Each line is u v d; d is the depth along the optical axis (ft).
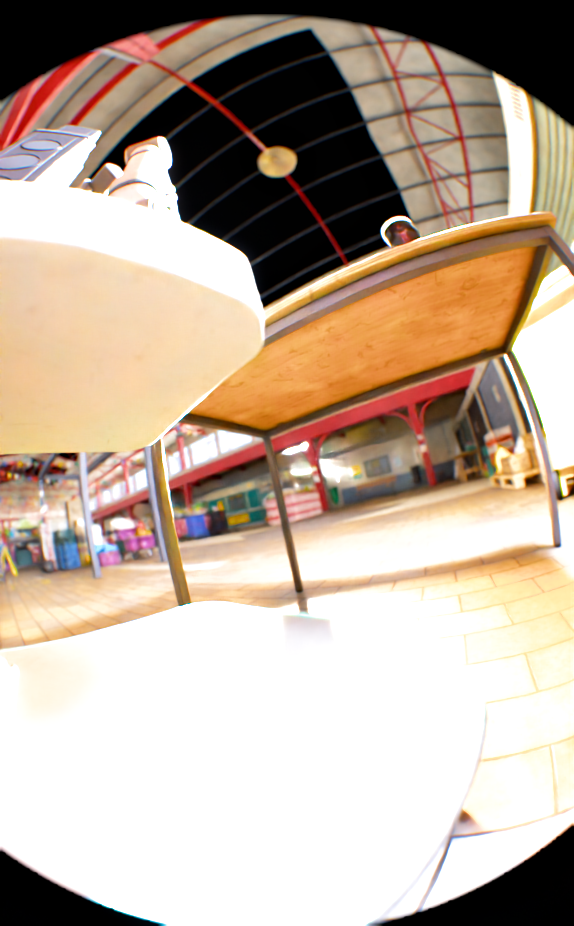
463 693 0.382
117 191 0.674
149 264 0.396
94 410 0.846
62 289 0.345
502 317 1.760
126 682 0.523
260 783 0.214
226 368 0.832
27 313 0.350
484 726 0.327
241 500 51.821
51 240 0.248
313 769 0.230
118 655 0.691
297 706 0.397
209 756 0.277
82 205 0.280
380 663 0.473
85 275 0.342
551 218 0.508
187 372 0.798
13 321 0.346
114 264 0.353
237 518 52.290
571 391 2.938
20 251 0.219
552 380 3.294
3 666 0.403
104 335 0.522
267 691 0.465
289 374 2.576
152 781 0.206
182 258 0.452
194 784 0.211
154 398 0.902
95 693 0.450
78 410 0.806
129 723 0.353
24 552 19.365
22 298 0.310
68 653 0.673
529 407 2.216
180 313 0.538
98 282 0.371
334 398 3.441
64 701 0.386
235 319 0.609
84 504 9.524
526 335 3.546
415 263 1.177
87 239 0.297
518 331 1.825
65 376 0.606
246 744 0.305
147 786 0.193
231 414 3.288
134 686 0.505
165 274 0.427
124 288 0.413
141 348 0.619
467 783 0.194
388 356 2.490
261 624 0.871
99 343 0.541
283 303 1.606
